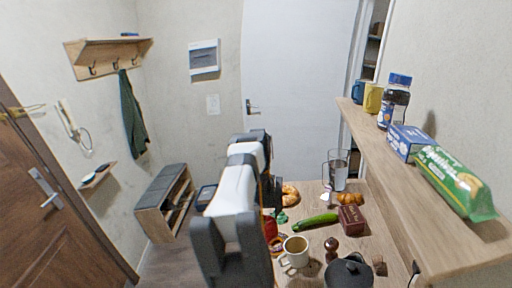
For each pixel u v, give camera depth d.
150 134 1.159
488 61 0.363
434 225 0.319
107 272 0.638
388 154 0.469
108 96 0.521
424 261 0.264
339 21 1.268
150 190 1.186
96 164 0.544
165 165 1.505
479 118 0.421
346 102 0.777
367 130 0.562
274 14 1.055
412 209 0.336
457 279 0.550
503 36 0.311
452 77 0.474
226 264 0.227
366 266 0.513
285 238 0.734
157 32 0.682
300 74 1.488
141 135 0.914
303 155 2.025
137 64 0.696
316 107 1.738
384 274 0.770
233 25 1.055
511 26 0.287
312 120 1.811
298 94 1.603
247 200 0.246
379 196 1.014
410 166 0.448
